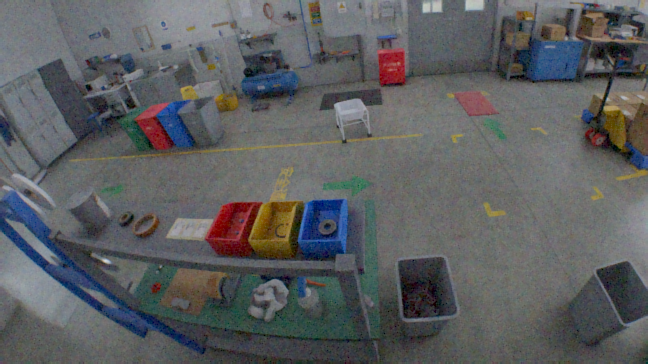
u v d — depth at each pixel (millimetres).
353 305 590
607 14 3637
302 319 840
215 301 889
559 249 1600
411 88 4258
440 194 2273
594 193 1930
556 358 1035
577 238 1630
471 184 2315
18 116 3023
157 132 3395
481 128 3047
